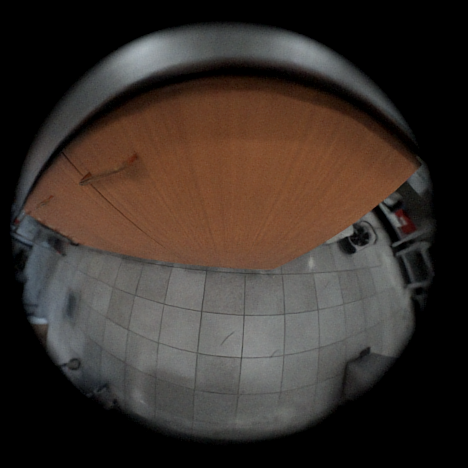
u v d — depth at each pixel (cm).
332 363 36.1
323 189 12.4
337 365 34.0
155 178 13.5
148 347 50.4
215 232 27.1
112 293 68.3
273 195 15.1
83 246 92.9
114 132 7.0
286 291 69.1
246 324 60.2
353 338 41.4
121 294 68.6
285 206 16.8
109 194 15.8
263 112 6.5
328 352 41.6
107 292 68.2
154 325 59.1
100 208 19.9
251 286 72.7
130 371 37.9
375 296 52.7
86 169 10.1
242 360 48.1
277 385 35.9
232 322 61.3
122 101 5.2
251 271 78.0
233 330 58.6
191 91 5.2
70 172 9.6
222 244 33.9
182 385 37.9
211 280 75.9
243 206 17.9
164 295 70.4
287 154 9.5
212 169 12.3
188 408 27.8
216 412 26.9
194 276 77.5
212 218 21.8
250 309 65.0
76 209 20.0
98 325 52.1
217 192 15.6
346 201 13.0
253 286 72.6
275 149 9.3
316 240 26.5
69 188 12.7
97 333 48.3
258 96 5.4
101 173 8.6
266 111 6.3
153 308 65.2
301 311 60.8
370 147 5.4
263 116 6.8
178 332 57.8
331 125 5.7
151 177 13.3
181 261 65.4
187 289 72.9
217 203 17.8
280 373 40.5
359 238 64.9
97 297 64.6
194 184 14.5
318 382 30.9
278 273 76.0
